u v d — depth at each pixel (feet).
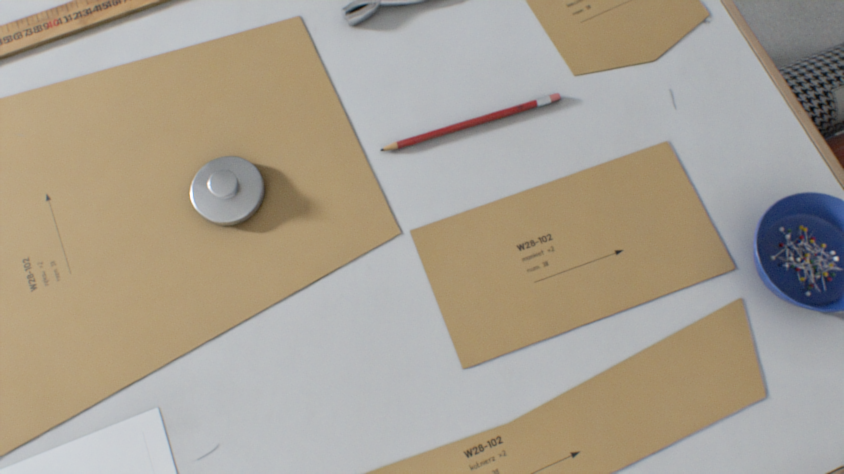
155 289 2.137
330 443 1.988
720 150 2.247
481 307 2.098
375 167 2.253
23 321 2.114
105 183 2.251
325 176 2.243
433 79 2.349
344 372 2.050
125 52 2.407
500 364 2.048
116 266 2.162
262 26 2.424
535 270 2.131
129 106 2.337
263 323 2.101
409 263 2.150
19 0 2.483
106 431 2.009
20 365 2.072
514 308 2.095
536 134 2.278
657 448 1.962
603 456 1.958
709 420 1.983
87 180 2.255
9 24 2.429
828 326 2.063
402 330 2.085
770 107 2.291
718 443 1.967
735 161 2.234
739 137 2.260
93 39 2.426
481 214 2.191
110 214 2.217
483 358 2.051
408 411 2.011
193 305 2.119
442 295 2.112
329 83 2.348
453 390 2.027
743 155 2.240
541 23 2.405
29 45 2.402
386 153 2.268
